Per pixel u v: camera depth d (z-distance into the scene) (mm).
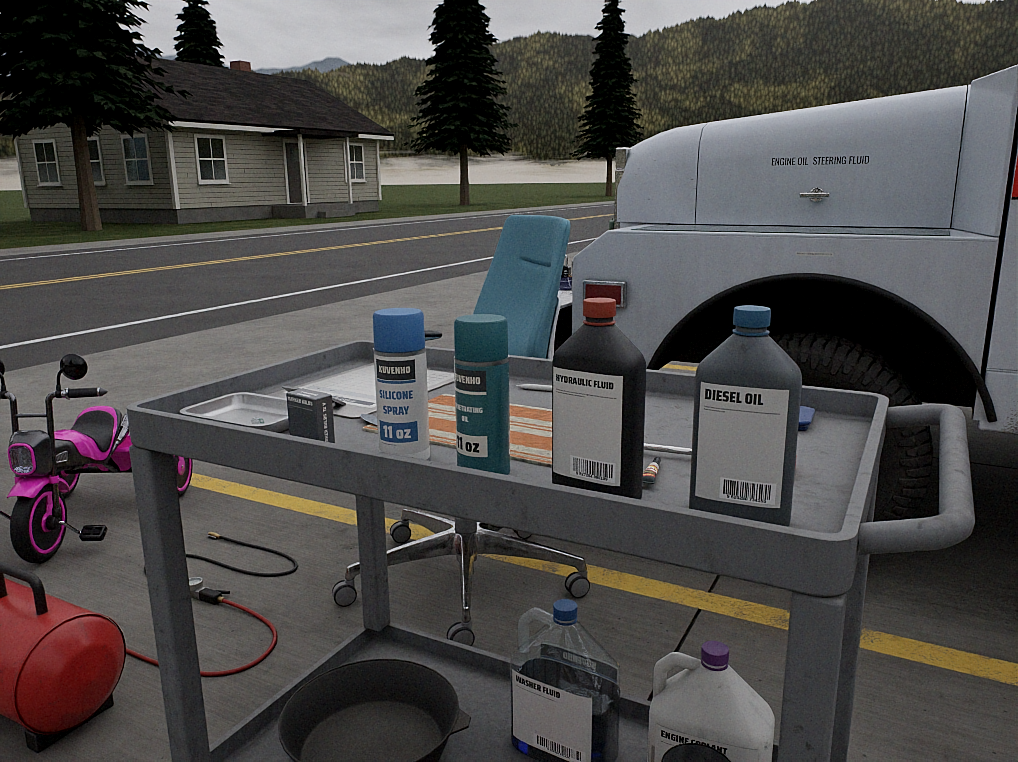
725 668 1213
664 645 2004
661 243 2407
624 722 1491
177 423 1099
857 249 2152
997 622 2088
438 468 896
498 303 2336
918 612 2140
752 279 2302
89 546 2594
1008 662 1915
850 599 1217
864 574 1199
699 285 2380
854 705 1767
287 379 1442
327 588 2306
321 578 2365
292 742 1395
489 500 872
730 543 748
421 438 1005
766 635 2042
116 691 1849
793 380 766
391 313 971
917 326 2586
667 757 1134
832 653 729
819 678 740
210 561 2469
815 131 2445
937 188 2319
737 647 1991
